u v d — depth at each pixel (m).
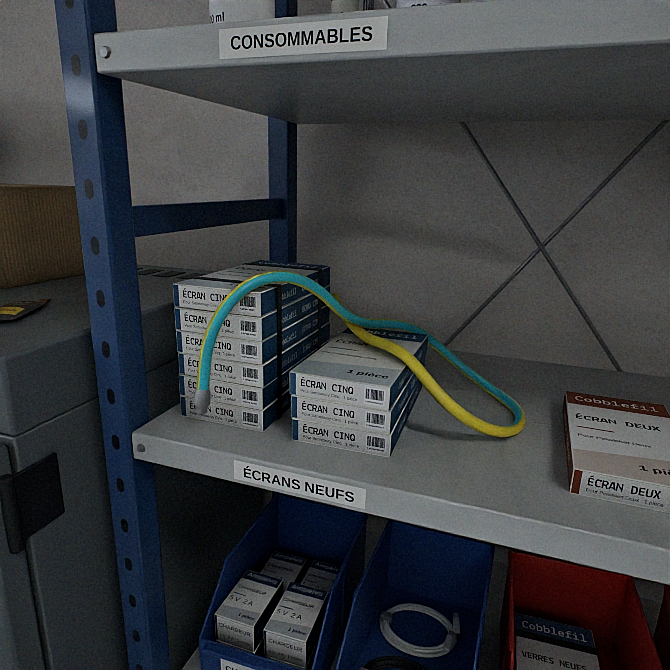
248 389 0.534
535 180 0.770
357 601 0.651
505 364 0.763
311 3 0.812
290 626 0.645
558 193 0.764
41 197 0.785
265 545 0.819
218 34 0.396
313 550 0.851
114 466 0.553
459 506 0.430
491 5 0.331
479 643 0.597
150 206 0.542
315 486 0.473
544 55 0.343
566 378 0.714
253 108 0.641
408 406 0.575
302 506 0.835
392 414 0.493
